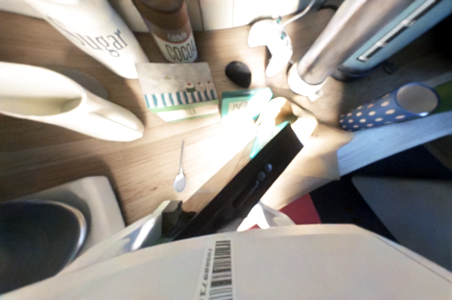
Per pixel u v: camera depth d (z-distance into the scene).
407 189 0.481
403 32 0.298
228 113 0.245
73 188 0.189
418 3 0.274
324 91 0.366
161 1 0.204
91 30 0.200
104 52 0.220
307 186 0.292
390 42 0.309
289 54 0.320
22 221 0.169
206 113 0.265
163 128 0.260
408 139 0.370
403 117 0.266
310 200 0.434
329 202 0.850
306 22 0.404
